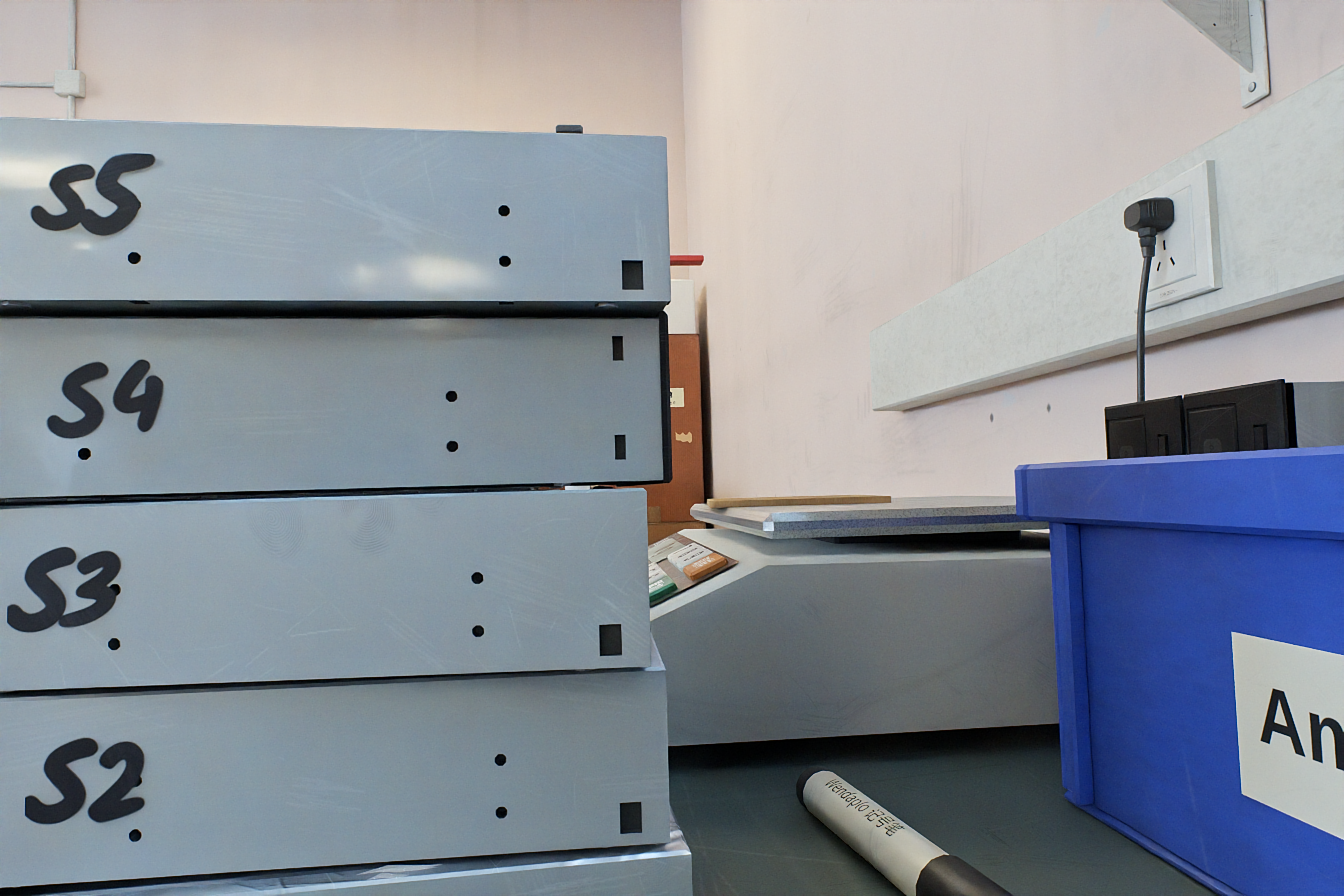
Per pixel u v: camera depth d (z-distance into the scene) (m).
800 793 0.334
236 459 0.200
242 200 0.196
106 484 0.196
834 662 0.394
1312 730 0.224
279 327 0.203
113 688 0.201
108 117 3.695
